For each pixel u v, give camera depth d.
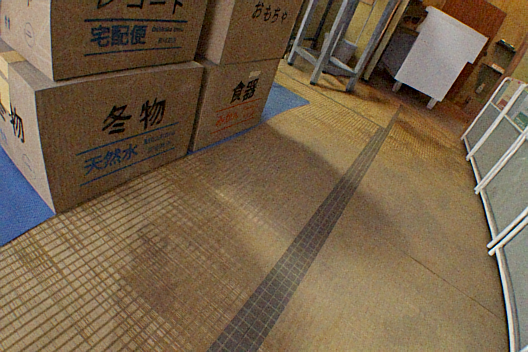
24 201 0.454
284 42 0.810
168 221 0.539
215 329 0.412
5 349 0.282
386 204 0.866
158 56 0.480
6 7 0.342
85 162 0.452
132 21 0.393
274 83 1.421
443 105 3.003
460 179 1.295
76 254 0.423
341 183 0.872
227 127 0.807
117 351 0.342
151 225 0.519
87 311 0.366
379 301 0.556
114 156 0.503
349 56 2.011
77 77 0.377
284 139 0.977
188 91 0.578
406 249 0.721
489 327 0.590
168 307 0.414
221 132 0.795
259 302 0.471
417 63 2.279
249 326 0.433
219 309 0.439
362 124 1.398
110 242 0.462
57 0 0.287
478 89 3.270
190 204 0.593
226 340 0.404
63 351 0.316
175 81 0.530
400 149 1.307
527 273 0.621
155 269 0.454
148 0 0.395
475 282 0.708
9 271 0.360
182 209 0.575
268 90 0.900
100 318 0.366
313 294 0.520
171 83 0.524
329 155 0.997
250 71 0.744
